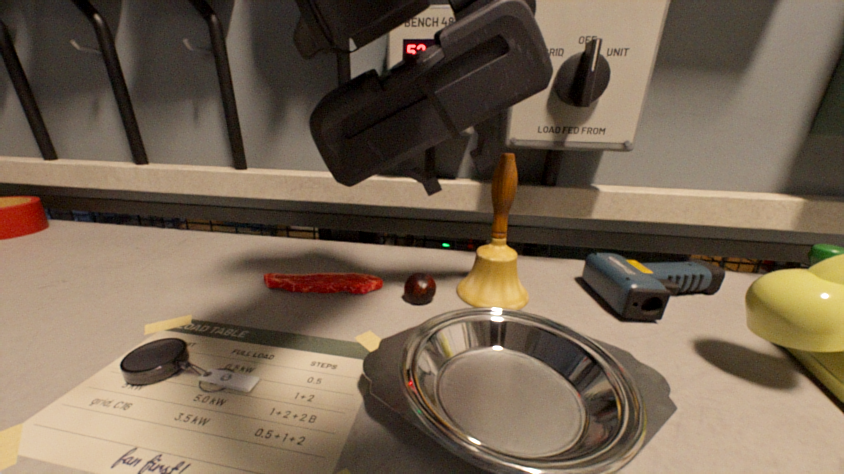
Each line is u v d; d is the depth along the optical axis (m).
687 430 0.235
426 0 0.247
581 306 0.385
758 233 0.465
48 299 0.375
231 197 0.569
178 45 0.498
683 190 0.450
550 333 0.299
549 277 0.453
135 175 0.542
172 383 0.264
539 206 0.463
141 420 0.232
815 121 0.410
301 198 0.512
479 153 0.318
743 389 0.272
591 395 0.252
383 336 0.326
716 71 0.412
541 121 0.387
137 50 0.510
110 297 0.381
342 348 0.307
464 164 0.494
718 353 0.313
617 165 0.463
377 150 0.298
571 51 0.360
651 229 0.485
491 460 0.181
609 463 0.181
